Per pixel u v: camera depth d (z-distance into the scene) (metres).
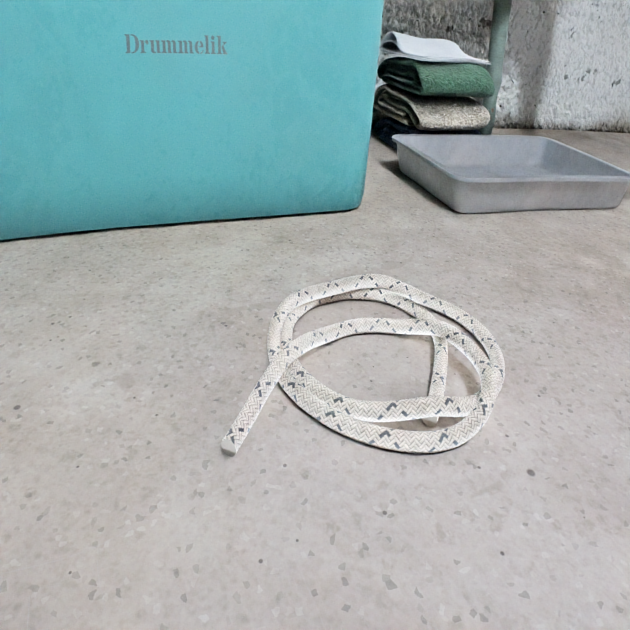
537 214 0.704
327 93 0.581
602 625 0.218
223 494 0.267
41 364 0.348
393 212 0.670
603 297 0.498
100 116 0.498
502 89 1.233
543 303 0.477
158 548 0.238
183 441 0.297
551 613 0.222
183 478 0.274
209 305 0.432
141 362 0.359
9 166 0.481
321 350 0.386
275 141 0.578
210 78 0.525
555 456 0.307
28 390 0.324
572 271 0.546
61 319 0.398
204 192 0.569
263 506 0.263
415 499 0.273
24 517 0.244
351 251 0.552
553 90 1.289
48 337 0.376
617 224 0.699
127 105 0.504
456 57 0.910
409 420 0.326
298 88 0.565
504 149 0.910
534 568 0.242
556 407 0.347
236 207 0.590
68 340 0.375
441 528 0.259
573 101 1.327
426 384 0.359
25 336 0.375
